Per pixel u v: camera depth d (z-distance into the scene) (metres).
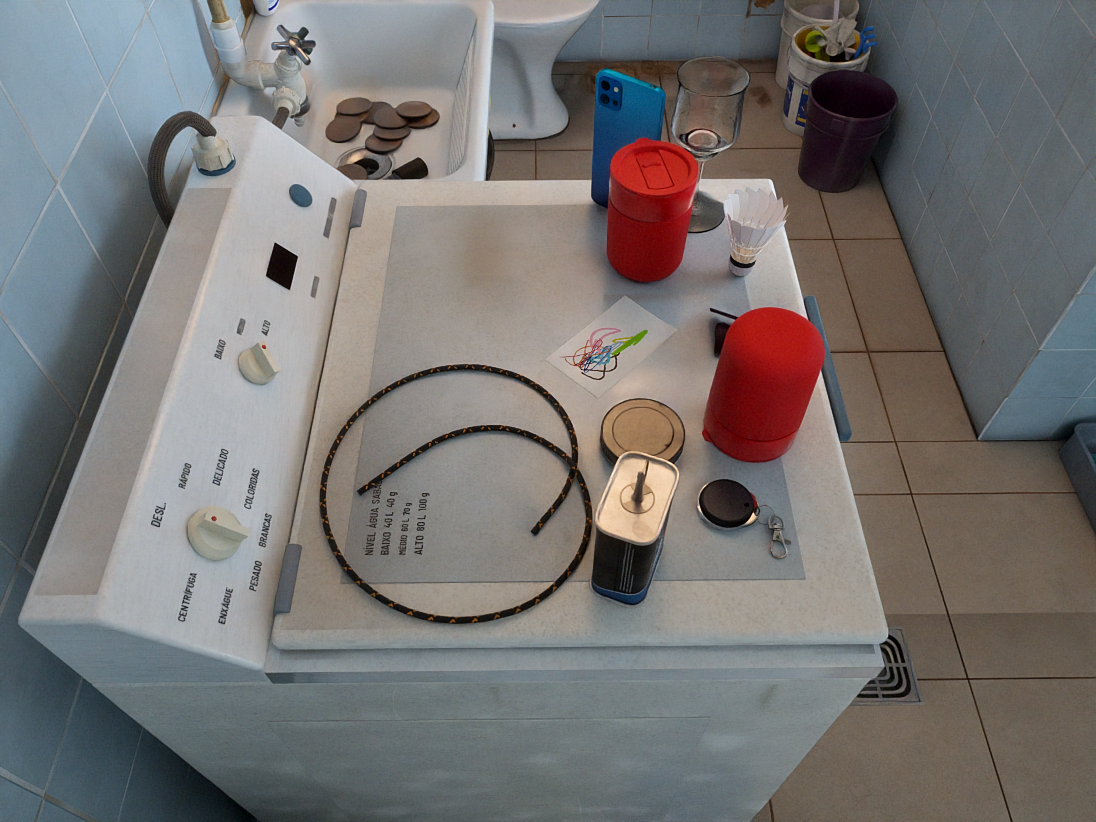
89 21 0.843
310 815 1.072
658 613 0.681
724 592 0.692
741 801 1.032
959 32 1.978
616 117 0.876
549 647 0.688
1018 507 1.802
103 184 0.868
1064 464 1.857
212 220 0.848
